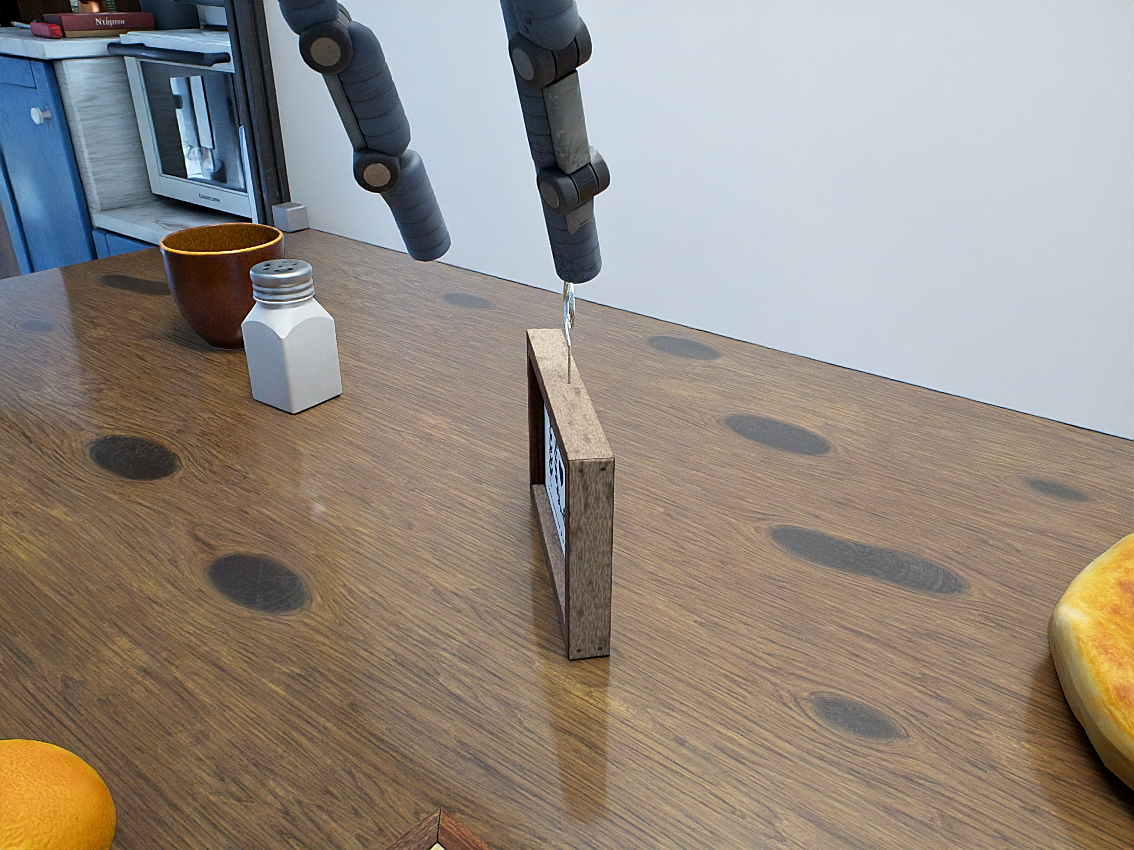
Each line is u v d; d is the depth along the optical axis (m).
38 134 1.975
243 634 0.438
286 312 0.628
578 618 0.411
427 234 0.325
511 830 0.340
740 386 0.694
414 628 0.441
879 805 0.350
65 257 2.102
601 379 0.706
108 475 0.573
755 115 0.703
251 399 0.672
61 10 2.289
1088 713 0.360
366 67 0.279
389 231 1.014
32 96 1.933
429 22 0.876
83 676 0.413
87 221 1.989
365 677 0.411
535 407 0.521
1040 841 0.337
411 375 0.712
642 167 0.781
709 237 0.764
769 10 0.669
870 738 0.380
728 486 0.562
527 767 0.366
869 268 0.687
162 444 0.609
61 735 0.382
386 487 0.560
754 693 0.403
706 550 0.500
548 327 0.806
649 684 0.407
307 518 0.529
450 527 0.520
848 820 0.344
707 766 0.366
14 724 0.388
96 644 0.432
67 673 0.415
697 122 0.735
